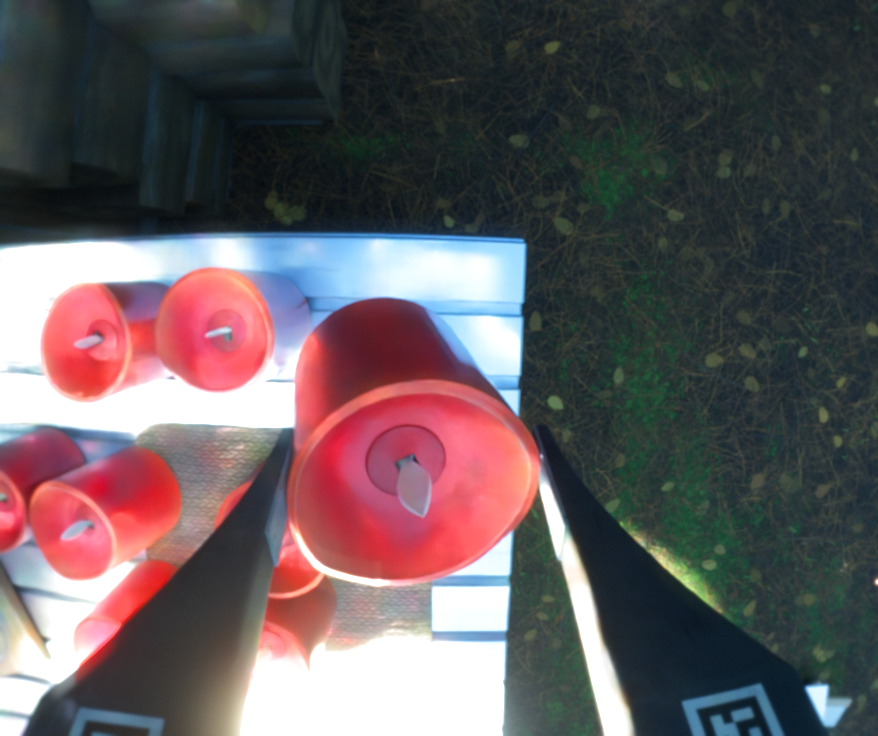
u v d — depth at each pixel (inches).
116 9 19.84
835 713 49.57
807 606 49.84
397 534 7.22
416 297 15.51
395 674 16.89
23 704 16.34
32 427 15.51
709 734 3.40
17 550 15.54
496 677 17.33
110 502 12.33
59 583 15.81
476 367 7.07
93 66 21.07
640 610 4.46
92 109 21.64
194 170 34.36
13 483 11.88
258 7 23.39
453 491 7.37
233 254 14.95
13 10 15.33
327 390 6.16
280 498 5.59
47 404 15.01
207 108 34.41
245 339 12.65
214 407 15.48
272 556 5.25
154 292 13.55
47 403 15.01
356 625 16.55
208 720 3.29
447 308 16.08
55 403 15.03
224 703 3.48
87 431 15.70
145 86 25.96
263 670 13.61
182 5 20.37
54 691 3.18
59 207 27.74
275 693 13.24
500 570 16.79
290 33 25.41
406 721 17.19
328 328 8.16
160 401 15.32
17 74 16.09
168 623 3.95
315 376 6.87
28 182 19.58
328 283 15.27
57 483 11.59
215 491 15.66
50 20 16.93
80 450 15.30
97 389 11.98
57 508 12.57
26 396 14.91
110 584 15.95
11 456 12.42
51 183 20.27
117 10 19.91
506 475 6.96
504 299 15.70
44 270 14.45
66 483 11.68
